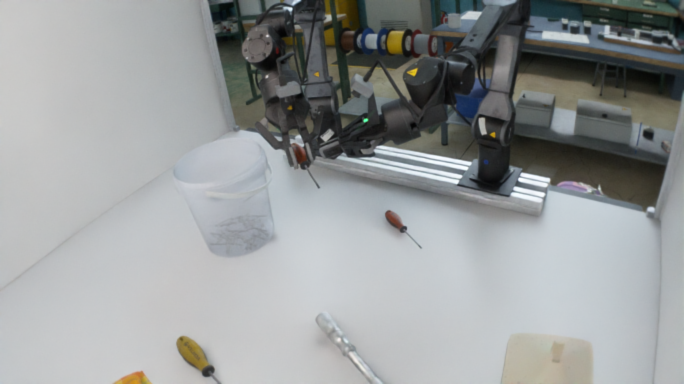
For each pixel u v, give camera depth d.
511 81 0.893
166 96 1.285
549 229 0.888
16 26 0.820
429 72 0.663
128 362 0.705
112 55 1.085
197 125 1.419
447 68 0.696
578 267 0.779
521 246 0.857
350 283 0.836
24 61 0.861
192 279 0.893
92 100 1.067
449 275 0.820
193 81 1.361
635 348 0.593
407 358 0.672
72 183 1.064
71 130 1.030
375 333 0.725
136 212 1.153
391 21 5.421
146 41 1.170
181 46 1.285
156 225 1.085
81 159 1.076
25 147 0.917
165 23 1.209
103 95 1.094
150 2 1.141
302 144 1.282
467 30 2.599
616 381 0.553
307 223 1.018
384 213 1.015
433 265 0.849
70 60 0.975
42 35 0.884
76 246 1.042
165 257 0.966
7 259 0.914
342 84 3.812
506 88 0.896
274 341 0.733
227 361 0.702
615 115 2.502
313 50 1.104
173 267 0.933
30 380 0.662
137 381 0.644
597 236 0.842
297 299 0.815
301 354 0.704
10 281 0.927
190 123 1.392
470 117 3.006
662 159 2.270
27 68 0.873
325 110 1.162
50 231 1.023
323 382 0.651
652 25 3.689
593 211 0.914
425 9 5.214
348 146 0.726
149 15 1.152
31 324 0.794
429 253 0.880
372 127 0.732
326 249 0.931
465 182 0.999
